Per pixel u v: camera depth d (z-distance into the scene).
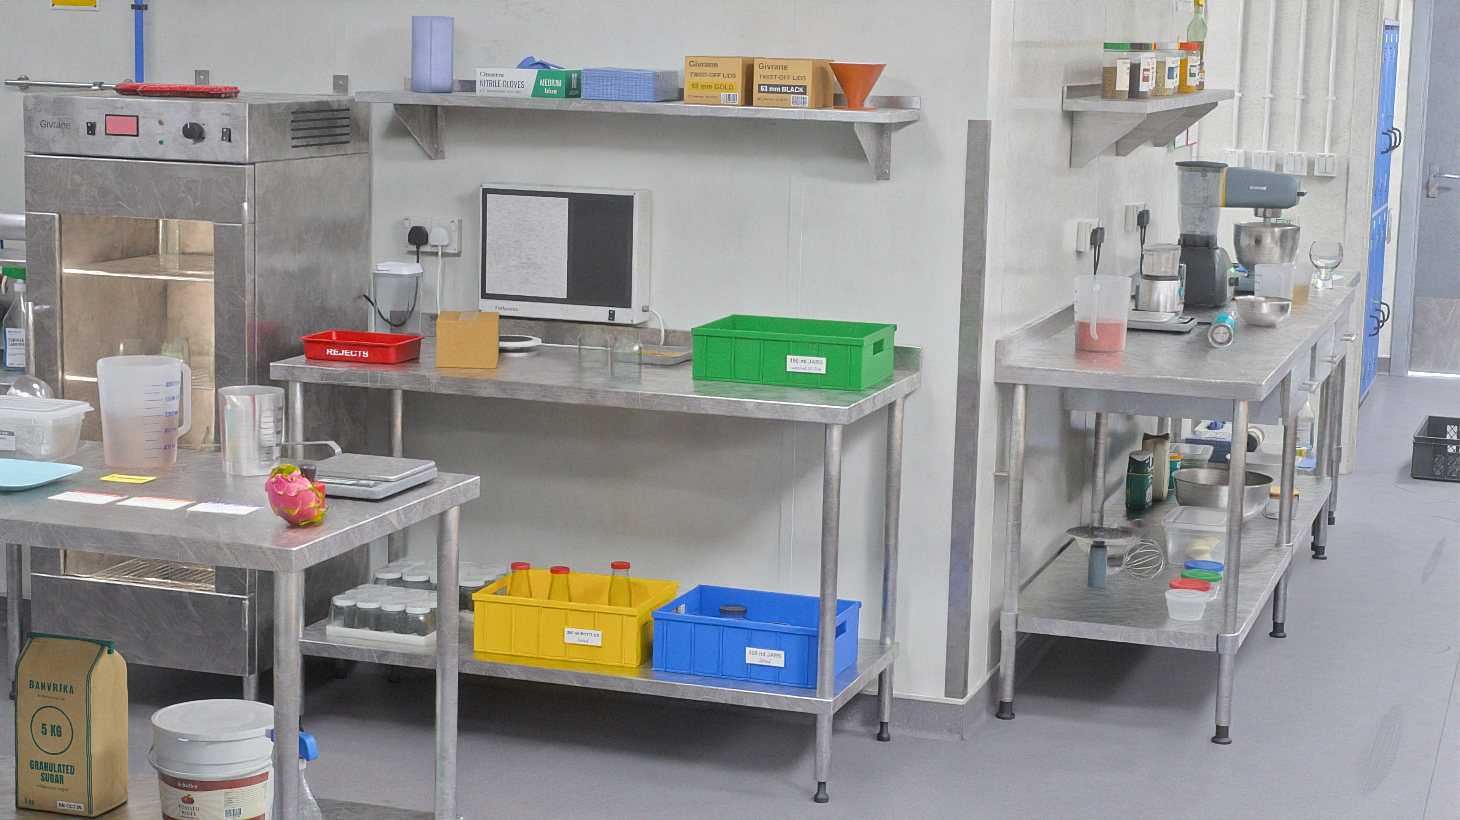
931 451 6.114
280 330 6.066
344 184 6.323
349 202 6.356
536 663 5.865
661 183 6.241
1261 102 9.963
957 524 6.116
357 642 6.013
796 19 6.073
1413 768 6.057
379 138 6.468
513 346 6.125
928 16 5.971
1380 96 11.229
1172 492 8.066
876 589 6.206
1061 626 6.305
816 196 6.119
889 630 6.119
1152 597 6.577
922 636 6.185
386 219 6.493
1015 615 6.346
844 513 6.206
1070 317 7.046
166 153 5.922
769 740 6.146
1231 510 6.135
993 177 6.072
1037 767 5.982
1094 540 6.589
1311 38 9.869
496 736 6.117
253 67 6.555
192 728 4.460
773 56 6.105
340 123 6.278
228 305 5.922
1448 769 6.056
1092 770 5.970
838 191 6.099
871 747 6.110
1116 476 8.066
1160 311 7.283
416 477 4.417
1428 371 13.026
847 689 5.728
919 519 6.147
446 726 4.584
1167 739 6.247
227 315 5.926
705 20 6.147
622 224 6.175
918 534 6.153
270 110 5.941
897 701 6.224
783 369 5.762
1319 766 6.052
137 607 6.114
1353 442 10.078
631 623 5.834
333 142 6.249
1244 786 5.877
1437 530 8.966
